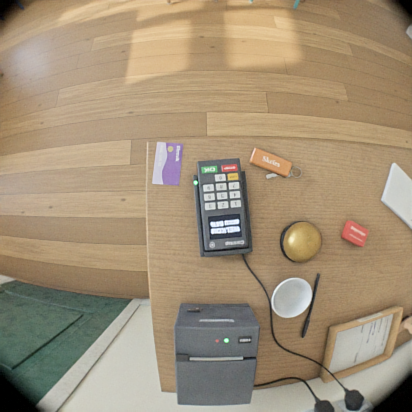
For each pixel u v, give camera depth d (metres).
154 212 0.476
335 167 0.486
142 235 1.212
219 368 0.330
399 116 1.290
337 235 0.472
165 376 0.441
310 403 0.346
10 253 1.192
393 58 1.345
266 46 1.320
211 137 1.260
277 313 0.422
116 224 1.217
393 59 1.344
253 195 0.480
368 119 1.281
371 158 0.489
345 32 1.353
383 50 1.349
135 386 0.451
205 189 0.441
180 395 0.324
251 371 0.330
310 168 0.485
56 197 1.228
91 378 0.448
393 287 0.459
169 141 0.489
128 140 1.258
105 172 1.242
